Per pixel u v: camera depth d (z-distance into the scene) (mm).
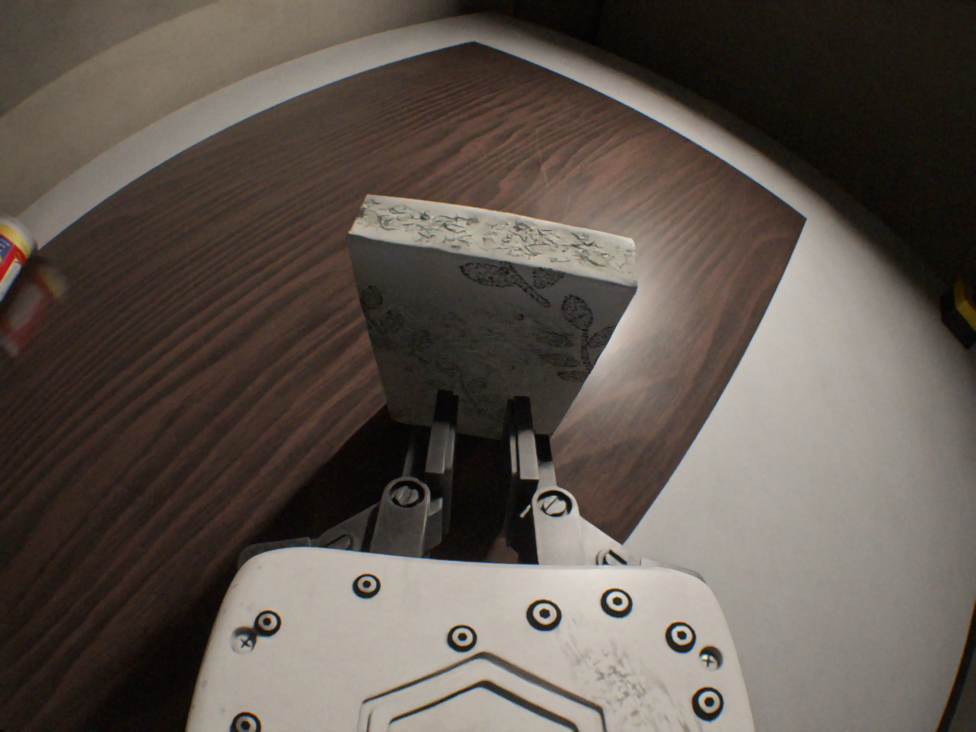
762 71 870
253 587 66
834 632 204
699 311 339
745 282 367
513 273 137
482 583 73
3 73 227
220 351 275
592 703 55
